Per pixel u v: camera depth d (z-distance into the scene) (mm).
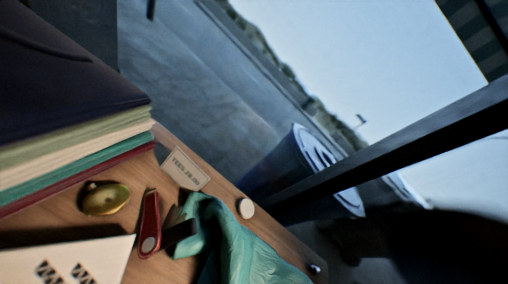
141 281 173
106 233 178
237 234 233
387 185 1391
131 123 203
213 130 1552
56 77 137
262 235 330
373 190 1472
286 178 705
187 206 250
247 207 336
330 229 1640
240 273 204
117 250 155
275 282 266
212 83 2273
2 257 114
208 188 311
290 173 688
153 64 1563
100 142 178
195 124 1420
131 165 241
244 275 227
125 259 155
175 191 263
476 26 1175
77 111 134
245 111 2467
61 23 498
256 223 339
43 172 140
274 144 2425
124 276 167
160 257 197
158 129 319
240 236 235
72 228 164
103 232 177
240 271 204
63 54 154
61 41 164
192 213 253
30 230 146
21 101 111
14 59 125
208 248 237
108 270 144
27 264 119
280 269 284
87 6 518
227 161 1399
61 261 130
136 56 1457
